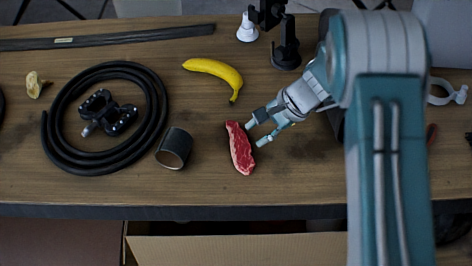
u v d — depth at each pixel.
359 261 0.403
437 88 1.109
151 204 0.932
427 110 1.065
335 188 0.942
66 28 1.299
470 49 1.100
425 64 0.444
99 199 0.939
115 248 1.397
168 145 0.944
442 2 1.009
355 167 0.435
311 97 0.853
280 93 0.888
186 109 1.087
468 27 1.051
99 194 0.947
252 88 1.123
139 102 1.105
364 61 0.439
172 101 1.104
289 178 0.961
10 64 1.212
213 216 0.959
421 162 0.415
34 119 1.082
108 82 1.151
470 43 1.086
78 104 1.108
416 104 0.430
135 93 1.124
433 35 1.081
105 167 0.970
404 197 0.406
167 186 0.956
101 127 1.060
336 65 0.457
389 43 0.438
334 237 1.220
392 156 0.415
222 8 2.487
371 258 0.391
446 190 0.927
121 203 0.933
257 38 1.237
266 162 0.987
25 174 0.981
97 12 2.513
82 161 0.980
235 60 1.186
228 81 1.118
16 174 0.982
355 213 0.431
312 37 1.235
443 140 1.009
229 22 1.284
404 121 0.426
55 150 1.009
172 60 1.193
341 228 1.487
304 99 0.854
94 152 0.995
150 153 1.010
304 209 0.937
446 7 1.018
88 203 0.935
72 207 0.944
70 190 0.954
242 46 1.219
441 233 1.365
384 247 0.385
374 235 0.397
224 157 0.998
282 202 0.926
